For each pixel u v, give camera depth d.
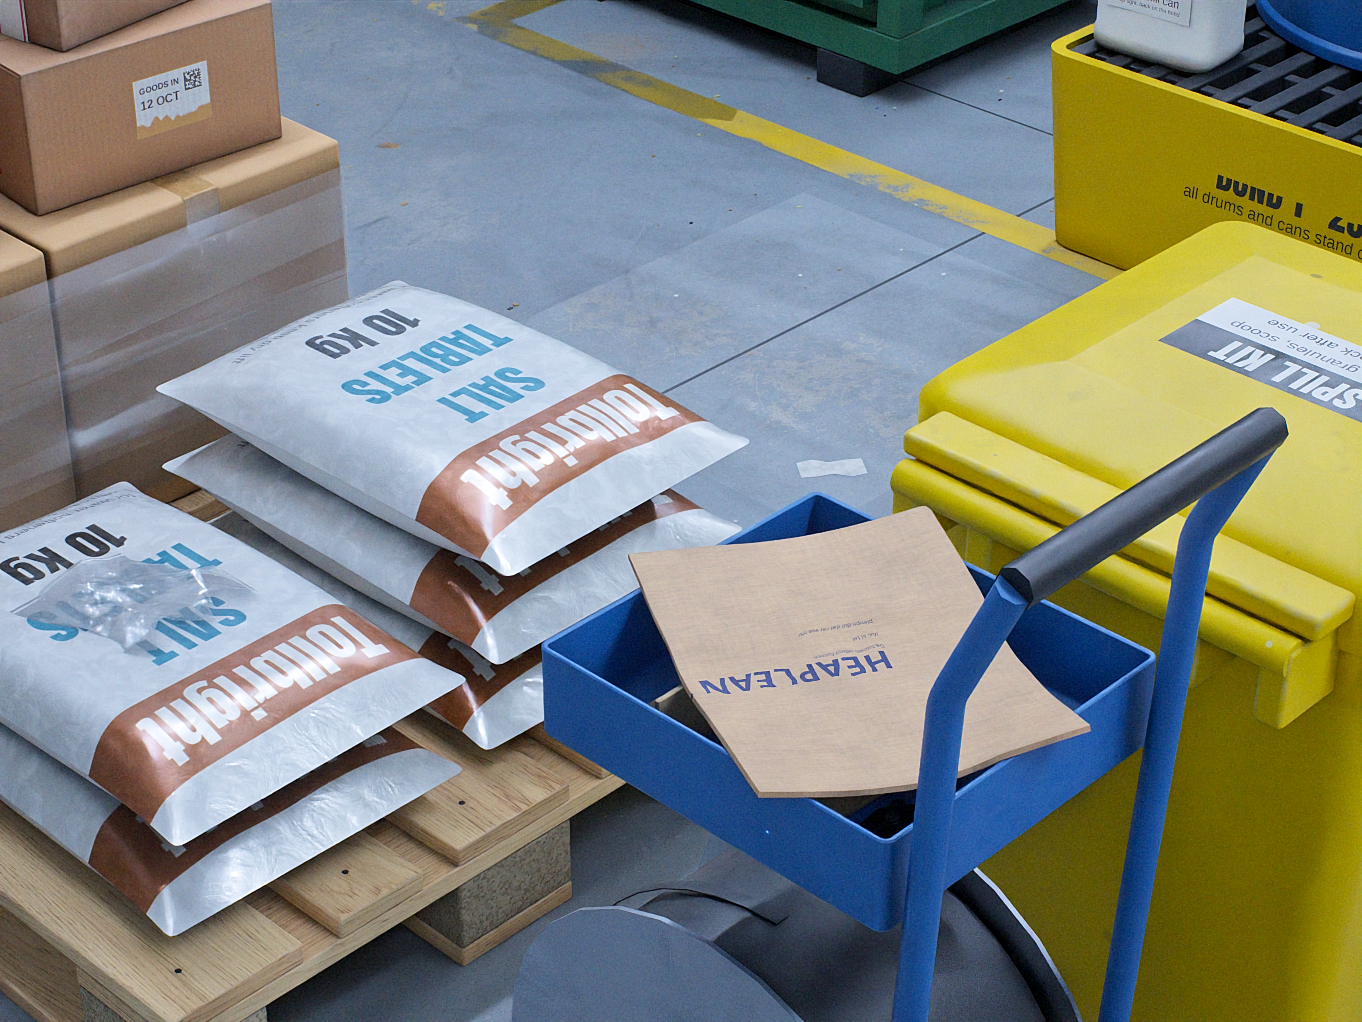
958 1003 1.855
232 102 2.969
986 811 1.649
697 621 1.778
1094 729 1.712
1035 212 4.035
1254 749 1.957
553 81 4.448
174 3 2.932
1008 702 1.711
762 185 4.111
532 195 4.077
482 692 2.623
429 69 4.488
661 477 2.632
